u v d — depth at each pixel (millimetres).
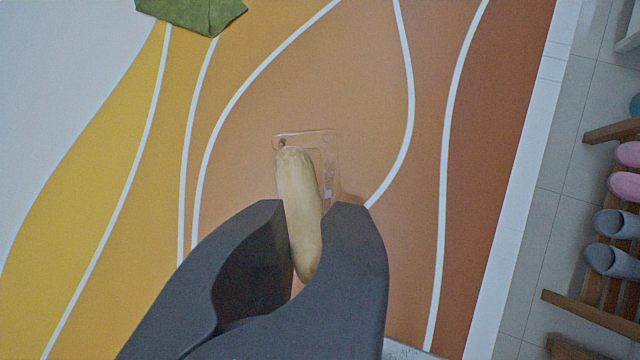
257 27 372
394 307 312
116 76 385
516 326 1046
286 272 155
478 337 303
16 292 361
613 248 902
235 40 373
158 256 347
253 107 358
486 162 321
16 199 377
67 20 404
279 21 369
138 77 381
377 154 335
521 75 329
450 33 344
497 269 309
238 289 108
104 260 354
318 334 72
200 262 97
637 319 1005
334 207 132
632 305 913
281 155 225
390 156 333
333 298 80
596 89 1119
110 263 353
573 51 1146
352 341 69
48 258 362
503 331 1049
